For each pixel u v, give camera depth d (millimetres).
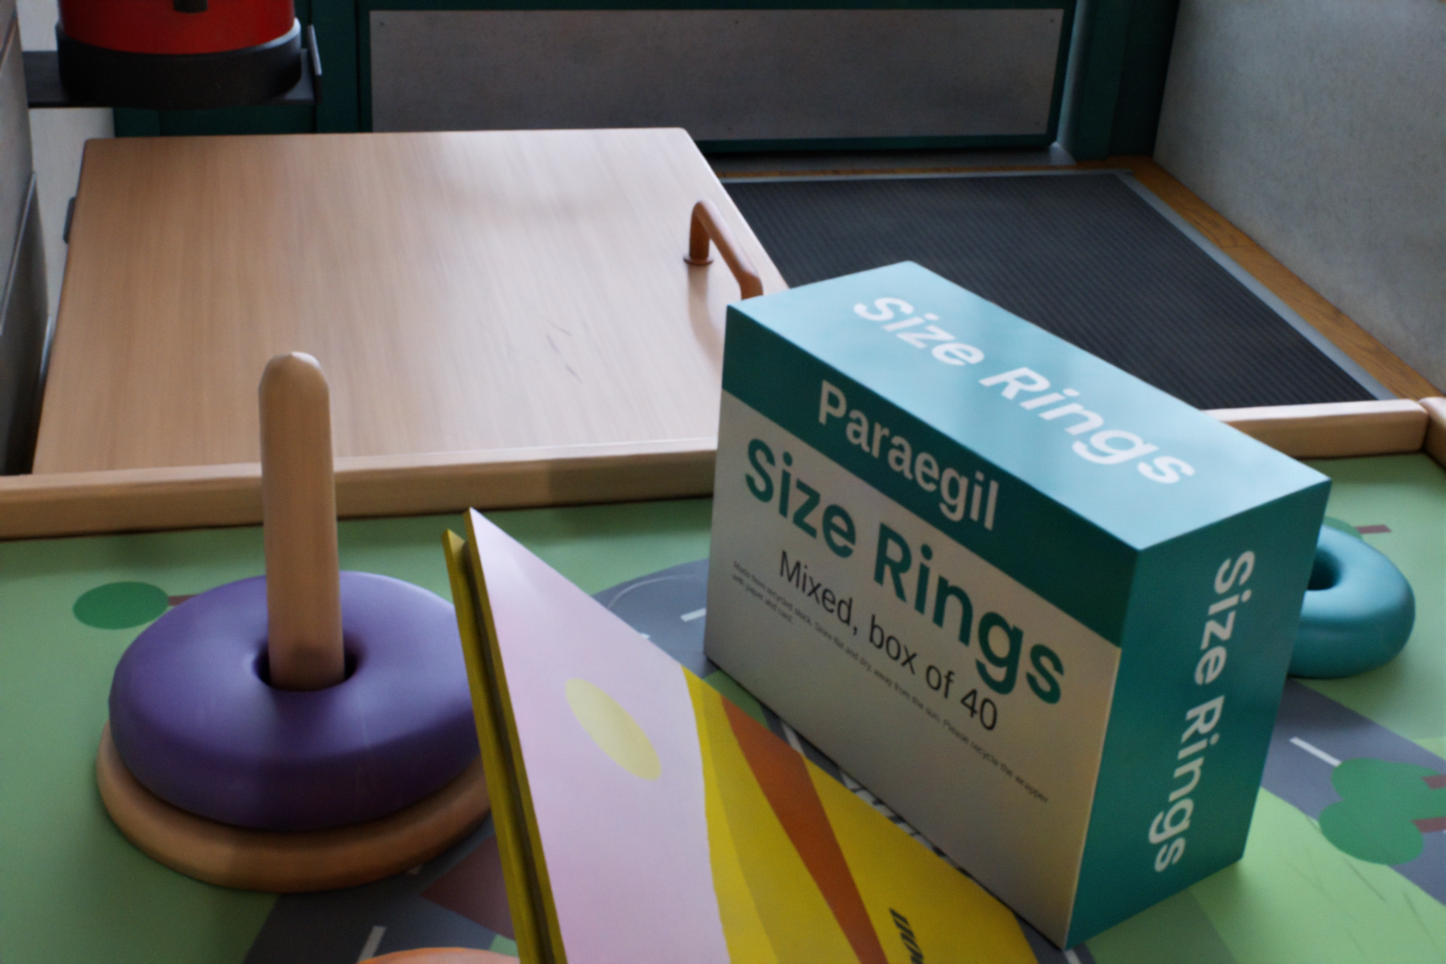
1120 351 2052
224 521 656
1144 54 2579
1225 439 493
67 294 1012
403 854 503
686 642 613
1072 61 2596
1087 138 2599
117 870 503
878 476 512
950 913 457
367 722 506
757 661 581
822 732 562
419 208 1151
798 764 452
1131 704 464
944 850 527
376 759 495
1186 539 449
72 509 641
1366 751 583
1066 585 462
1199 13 2484
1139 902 508
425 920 493
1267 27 2321
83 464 853
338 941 484
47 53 1361
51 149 1533
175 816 502
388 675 526
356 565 642
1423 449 768
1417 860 539
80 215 1109
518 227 1134
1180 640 466
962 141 2589
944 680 509
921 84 2535
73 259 1052
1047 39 2546
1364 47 2124
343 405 918
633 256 1105
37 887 495
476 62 2384
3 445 1010
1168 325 2122
